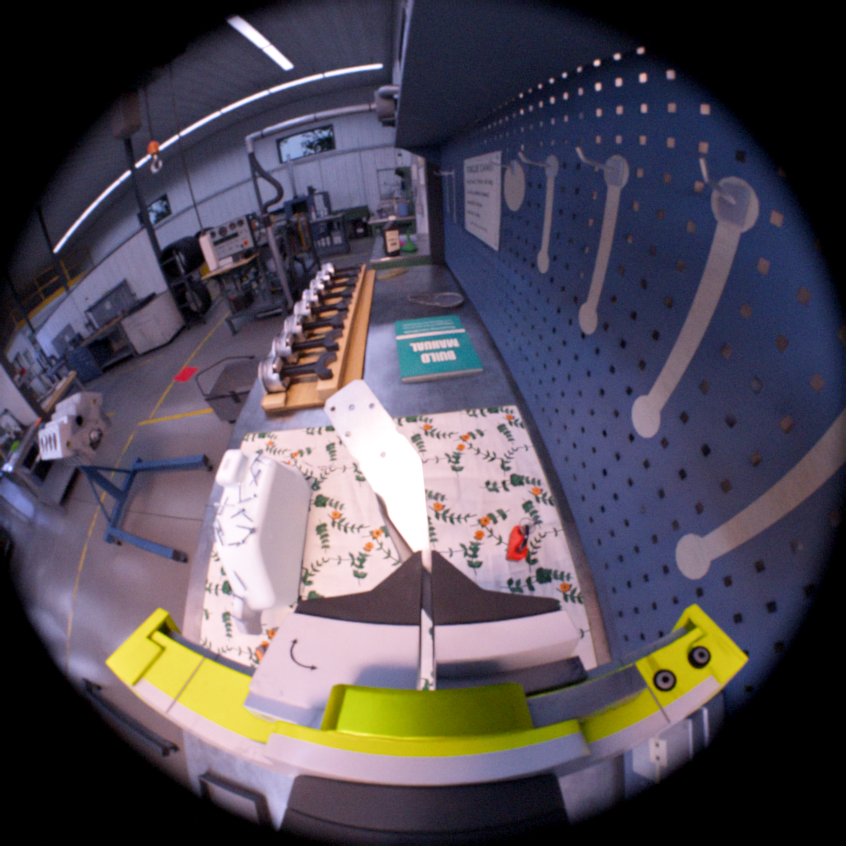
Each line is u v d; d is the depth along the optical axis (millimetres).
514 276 523
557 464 452
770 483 77
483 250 686
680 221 121
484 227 618
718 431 133
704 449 181
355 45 1582
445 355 725
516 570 366
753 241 62
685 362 164
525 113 253
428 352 740
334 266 1223
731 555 102
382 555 402
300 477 438
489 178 488
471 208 682
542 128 239
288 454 551
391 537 129
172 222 4900
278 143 4265
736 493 110
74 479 1497
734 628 71
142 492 1456
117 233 4185
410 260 1508
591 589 323
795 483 55
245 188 4972
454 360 708
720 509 125
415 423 586
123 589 895
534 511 431
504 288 596
